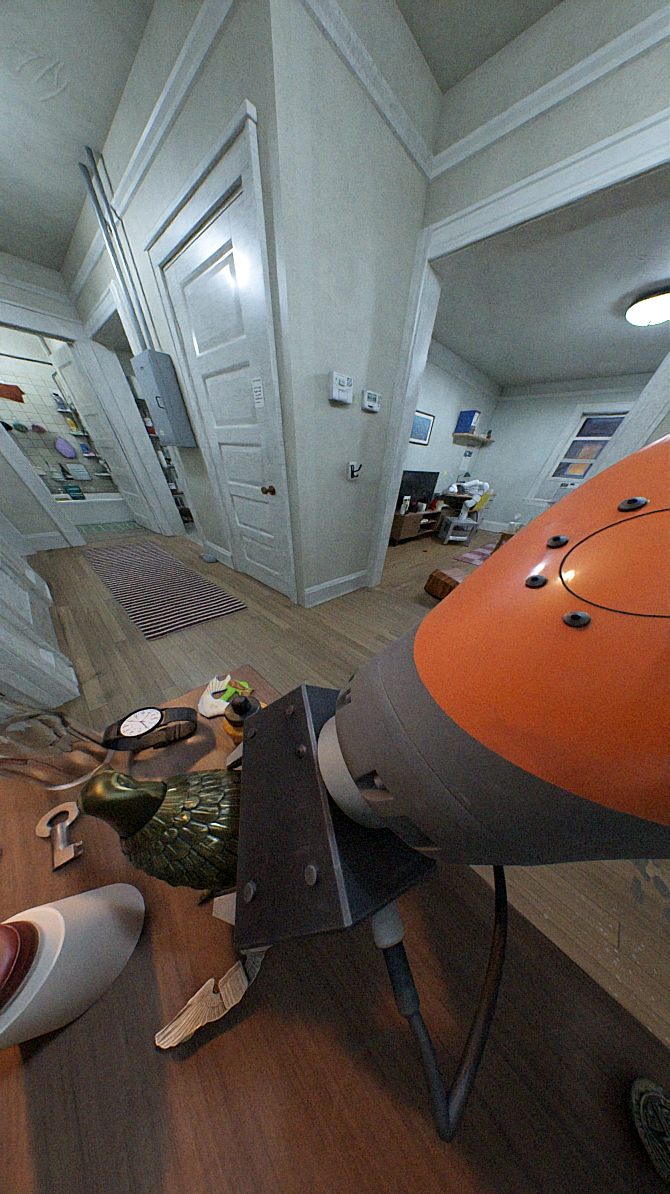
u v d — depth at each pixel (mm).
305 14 593
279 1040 144
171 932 174
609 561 57
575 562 63
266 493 1391
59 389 2891
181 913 181
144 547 2744
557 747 55
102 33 751
